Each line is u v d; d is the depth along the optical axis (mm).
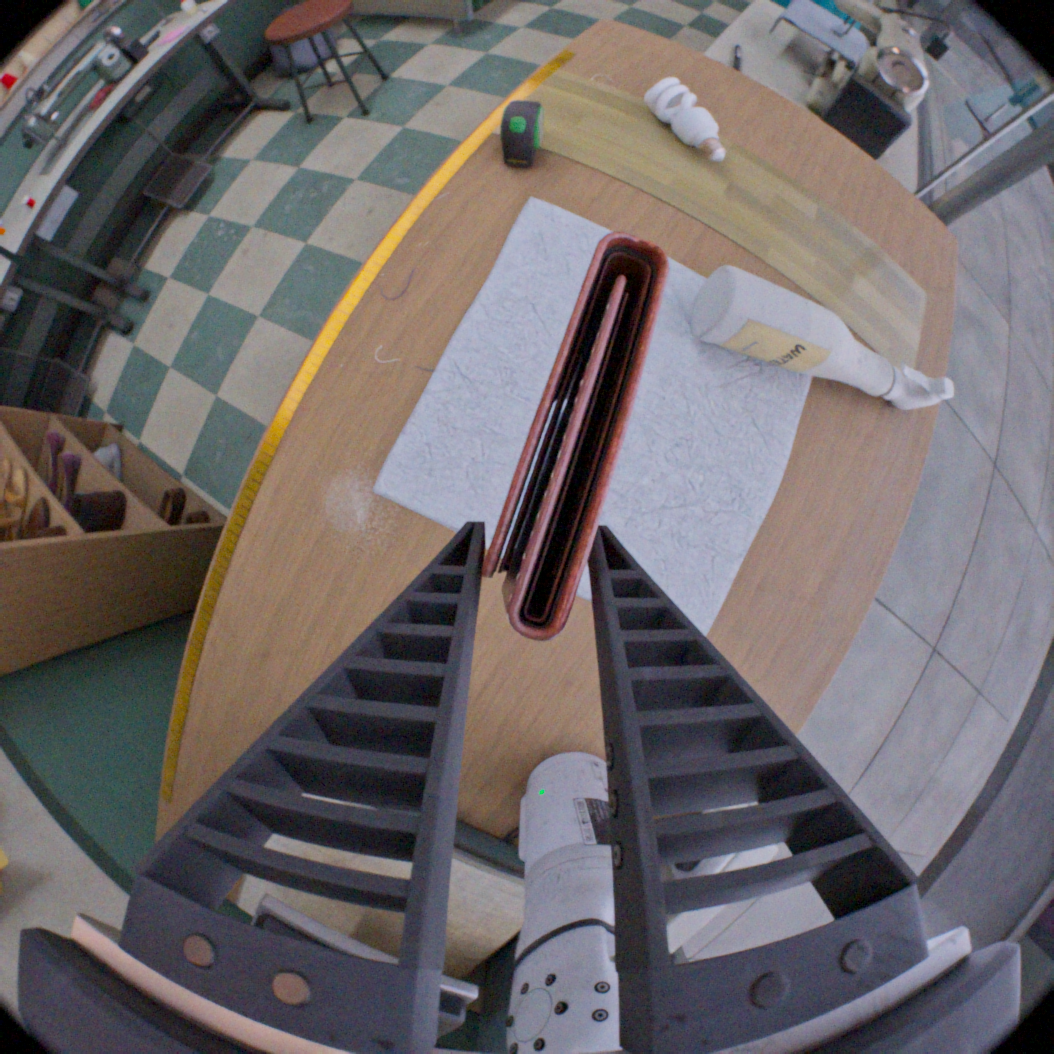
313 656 430
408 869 365
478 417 411
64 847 319
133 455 1231
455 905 367
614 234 87
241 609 429
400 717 58
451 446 413
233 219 1264
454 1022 217
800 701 422
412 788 54
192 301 1290
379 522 419
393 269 403
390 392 411
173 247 1274
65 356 1312
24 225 529
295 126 1229
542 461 106
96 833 396
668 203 390
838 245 385
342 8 671
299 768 54
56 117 363
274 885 374
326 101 1218
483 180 394
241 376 1306
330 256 1273
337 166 1246
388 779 53
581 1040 117
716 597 416
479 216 397
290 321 1291
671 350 402
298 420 415
